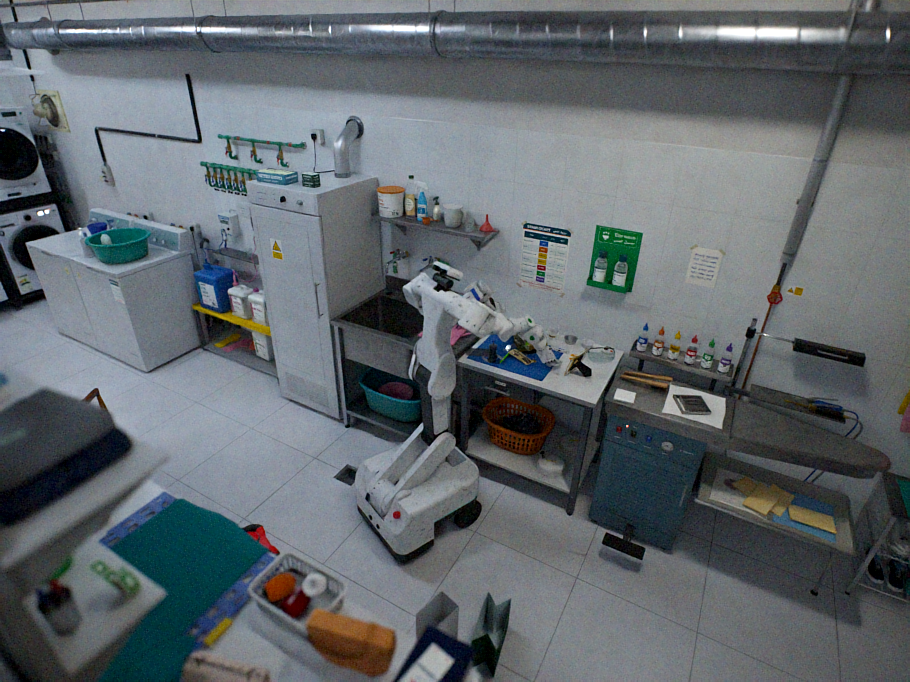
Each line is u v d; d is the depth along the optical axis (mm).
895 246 2311
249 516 3115
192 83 4069
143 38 3500
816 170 2292
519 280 3346
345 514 3146
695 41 2009
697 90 2450
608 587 2743
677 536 3040
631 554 2759
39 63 4972
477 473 2955
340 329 3483
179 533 1918
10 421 1136
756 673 2361
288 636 1608
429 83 3102
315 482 3372
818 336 2619
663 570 2837
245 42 3096
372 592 2695
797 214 2403
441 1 2866
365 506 2969
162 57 4114
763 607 2649
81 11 4019
